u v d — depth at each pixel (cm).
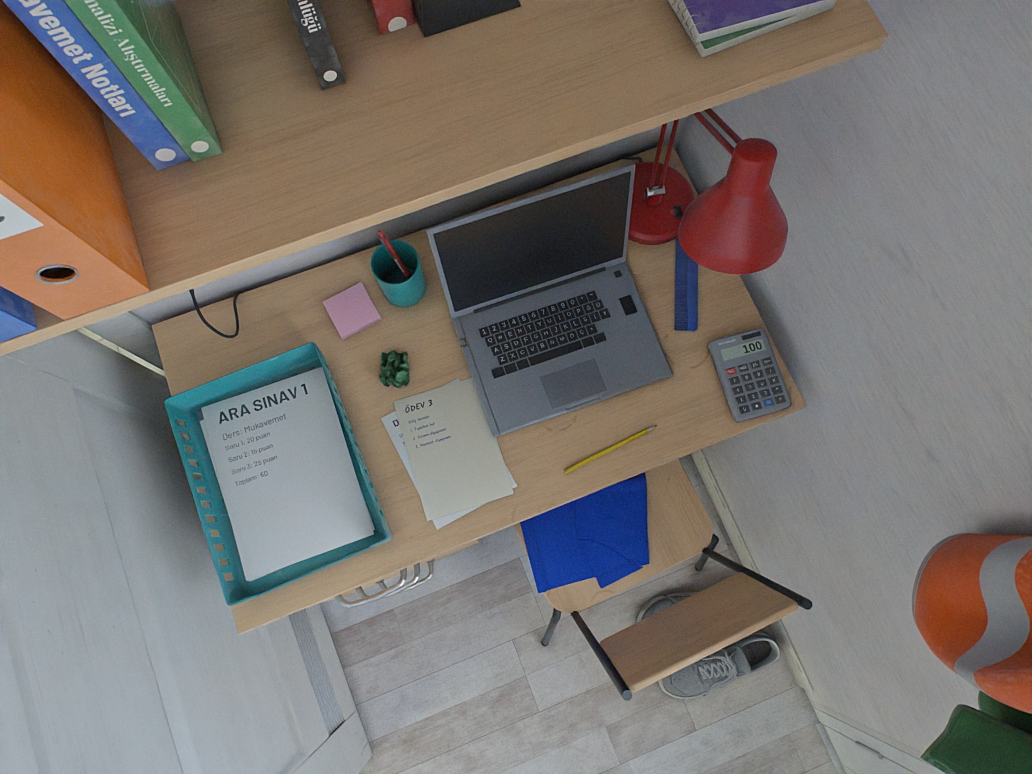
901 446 95.6
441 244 96.7
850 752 156.8
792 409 110.8
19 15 42.3
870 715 138.4
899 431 94.8
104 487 98.8
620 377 110.7
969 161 67.9
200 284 58.2
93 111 58.7
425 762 165.8
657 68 62.0
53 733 68.8
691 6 60.7
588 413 110.5
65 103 53.4
